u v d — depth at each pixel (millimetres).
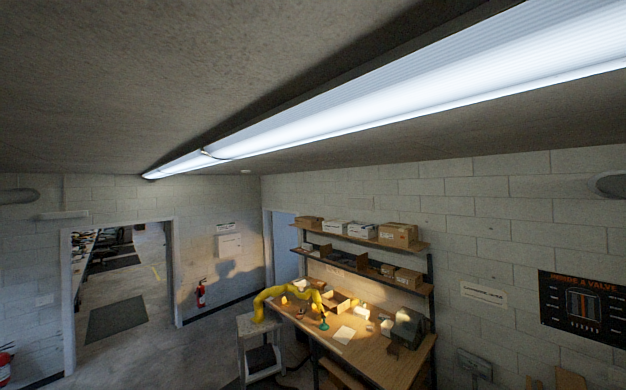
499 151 1342
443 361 1804
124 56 279
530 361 1422
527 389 1310
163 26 229
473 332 1646
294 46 268
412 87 288
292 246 4265
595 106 526
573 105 514
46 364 2152
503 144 1072
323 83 367
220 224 3405
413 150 1203
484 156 1568
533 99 468
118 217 2567
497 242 1528
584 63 219
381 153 1297
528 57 216
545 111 555
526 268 1423
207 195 3288
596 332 1220
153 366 2335
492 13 203
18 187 2071
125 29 232
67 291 2258
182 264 3020
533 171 1387
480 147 1153
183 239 3040
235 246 3418
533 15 188
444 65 248
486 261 1576
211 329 2914
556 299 1328
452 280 1739
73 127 593
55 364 2192
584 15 175
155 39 249
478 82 261
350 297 2256
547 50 205
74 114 490
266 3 203
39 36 239
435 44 242
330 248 2617
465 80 260
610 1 164
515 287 1465
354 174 2414
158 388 2078
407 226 1851
